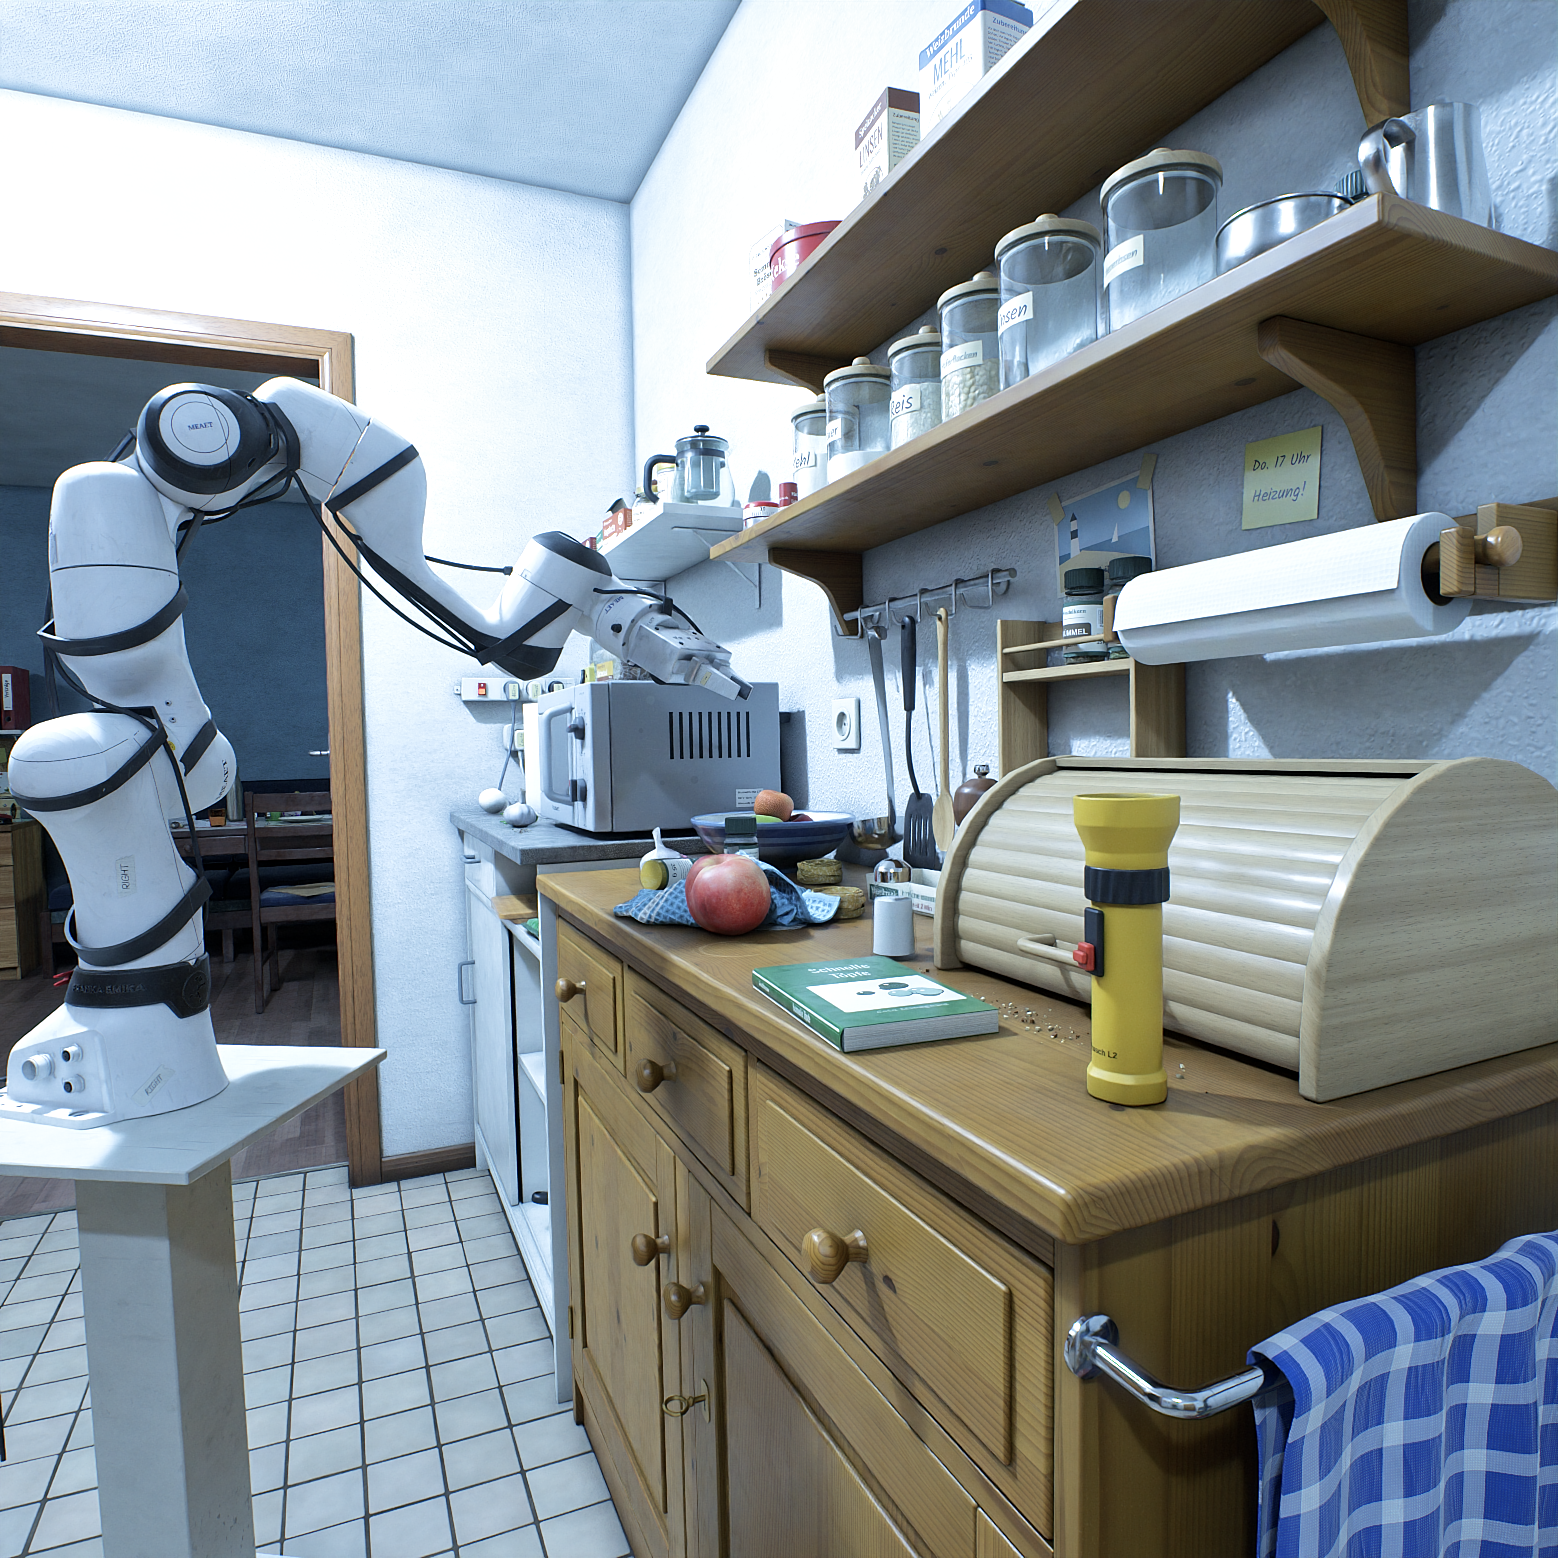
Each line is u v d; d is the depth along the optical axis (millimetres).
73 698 5196
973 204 1061
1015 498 1180
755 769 1694
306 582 5638
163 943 956
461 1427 1518
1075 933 689
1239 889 580
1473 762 548
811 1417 725
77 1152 853
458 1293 1902
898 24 1371
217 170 2203
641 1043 1075
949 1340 536
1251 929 562
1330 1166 480
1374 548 640
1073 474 1086
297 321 2281
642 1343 1146
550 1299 1667
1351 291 638
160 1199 948
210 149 2196
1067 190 1035
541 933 1542
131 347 2185
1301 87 810
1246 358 753
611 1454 1309
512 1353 1708
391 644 2386
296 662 5629
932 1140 508
